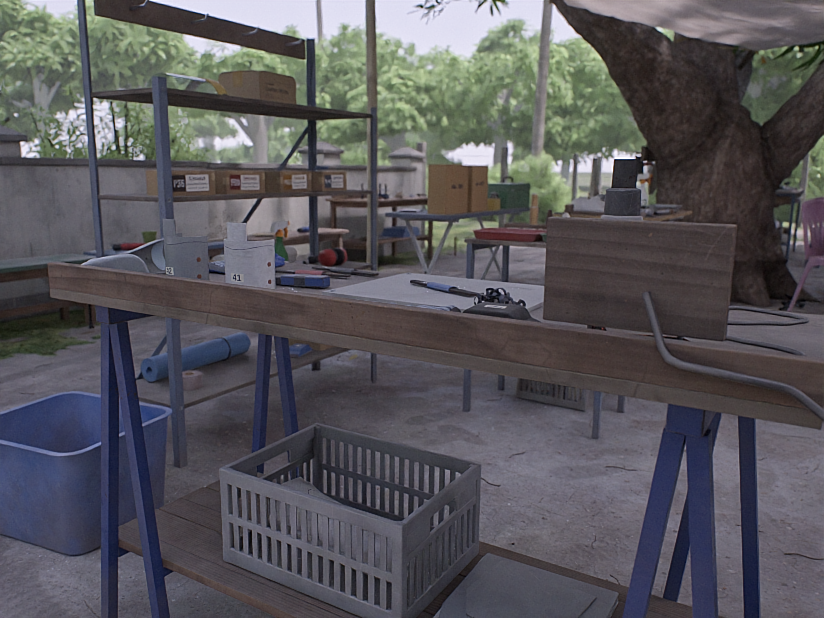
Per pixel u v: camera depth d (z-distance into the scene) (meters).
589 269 0.807
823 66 5.447
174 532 1.501
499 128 23.771
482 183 4.434
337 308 0.986
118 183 5.247
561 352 0.819
